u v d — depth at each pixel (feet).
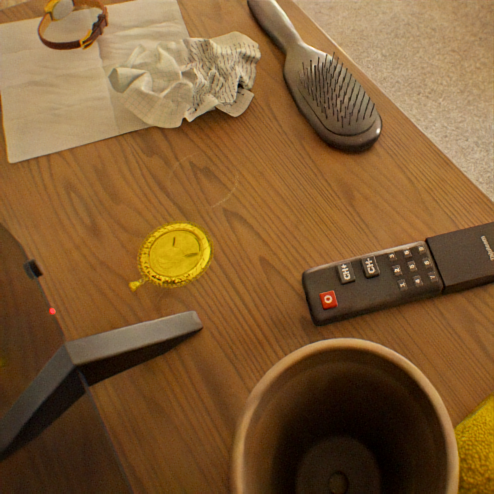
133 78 1.721
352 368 1.115
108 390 1.322
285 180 1.657
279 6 2.009
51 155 1.676
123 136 1.724
